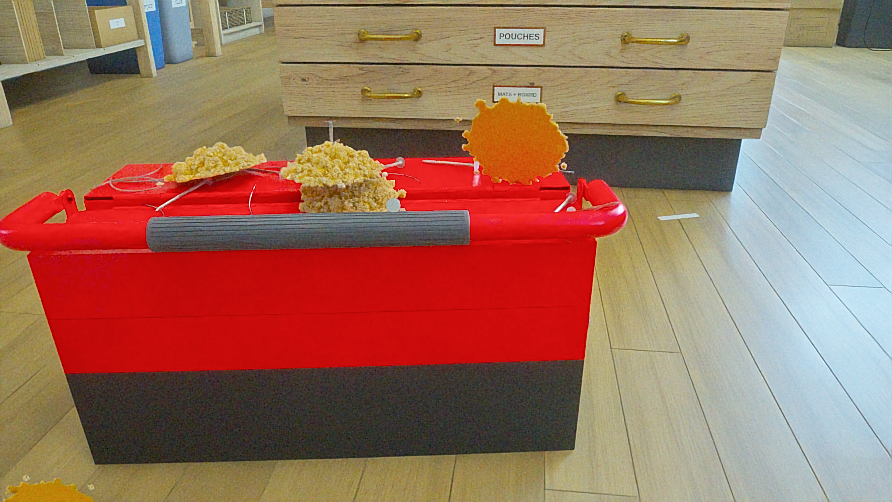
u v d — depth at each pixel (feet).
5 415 2.128
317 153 1.777
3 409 2.157
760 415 2.118
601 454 1.962
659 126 3.883
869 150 5.022
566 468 1.909
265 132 5.588
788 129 5.628
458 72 3.833
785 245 3.365
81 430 2.064
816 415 2.113
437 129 4.070
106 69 8.565
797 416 2.110
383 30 3.781
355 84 3.943
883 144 5.189
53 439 2.023
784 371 2.342
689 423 2.088
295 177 1.734
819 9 10.607
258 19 12.901
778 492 1.809
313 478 1.877
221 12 11.427
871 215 3.751
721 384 2.276
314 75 3.951
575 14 3.609
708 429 2.062
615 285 2.968
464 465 1.924
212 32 9.812
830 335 2.561
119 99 6.999
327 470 1.906
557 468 1.910
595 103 3.809
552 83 3.791
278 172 2.019
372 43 3.822
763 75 3.618
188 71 8.683
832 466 1.897
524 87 3.815
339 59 3.889
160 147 5.180
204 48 10.917
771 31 3.512
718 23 3.531
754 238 3.450
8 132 5.711
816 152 4.965
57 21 7.223
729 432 2.044
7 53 6.286
